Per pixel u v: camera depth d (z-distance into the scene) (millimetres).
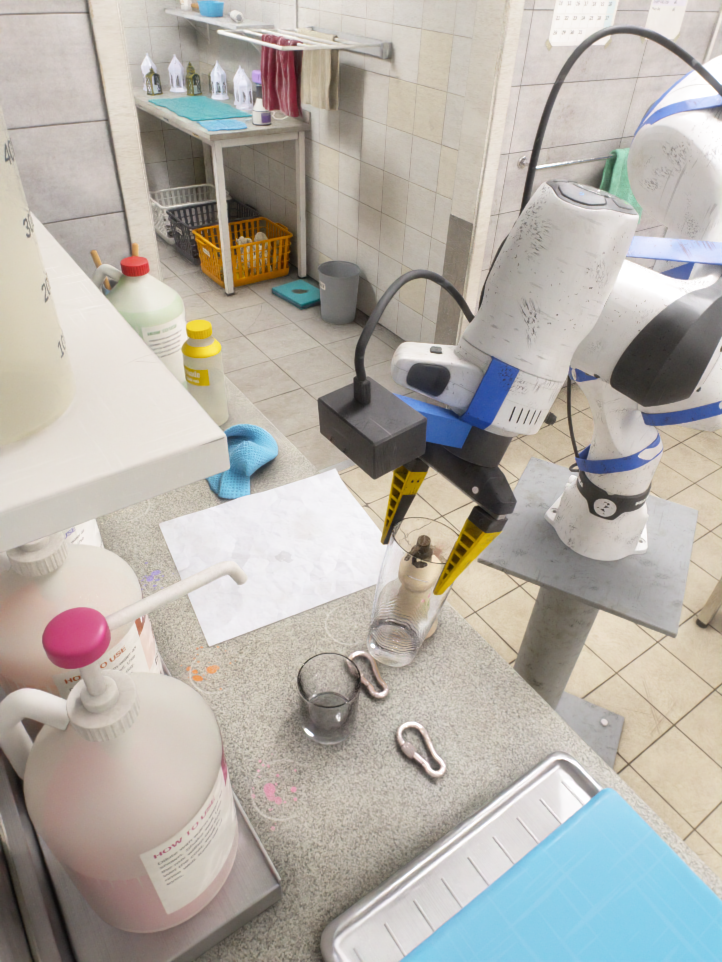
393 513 598
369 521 1112
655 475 2704
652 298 498
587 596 1084
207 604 961
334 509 1130
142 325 1222
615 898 171
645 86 2365
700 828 1613
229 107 3754
